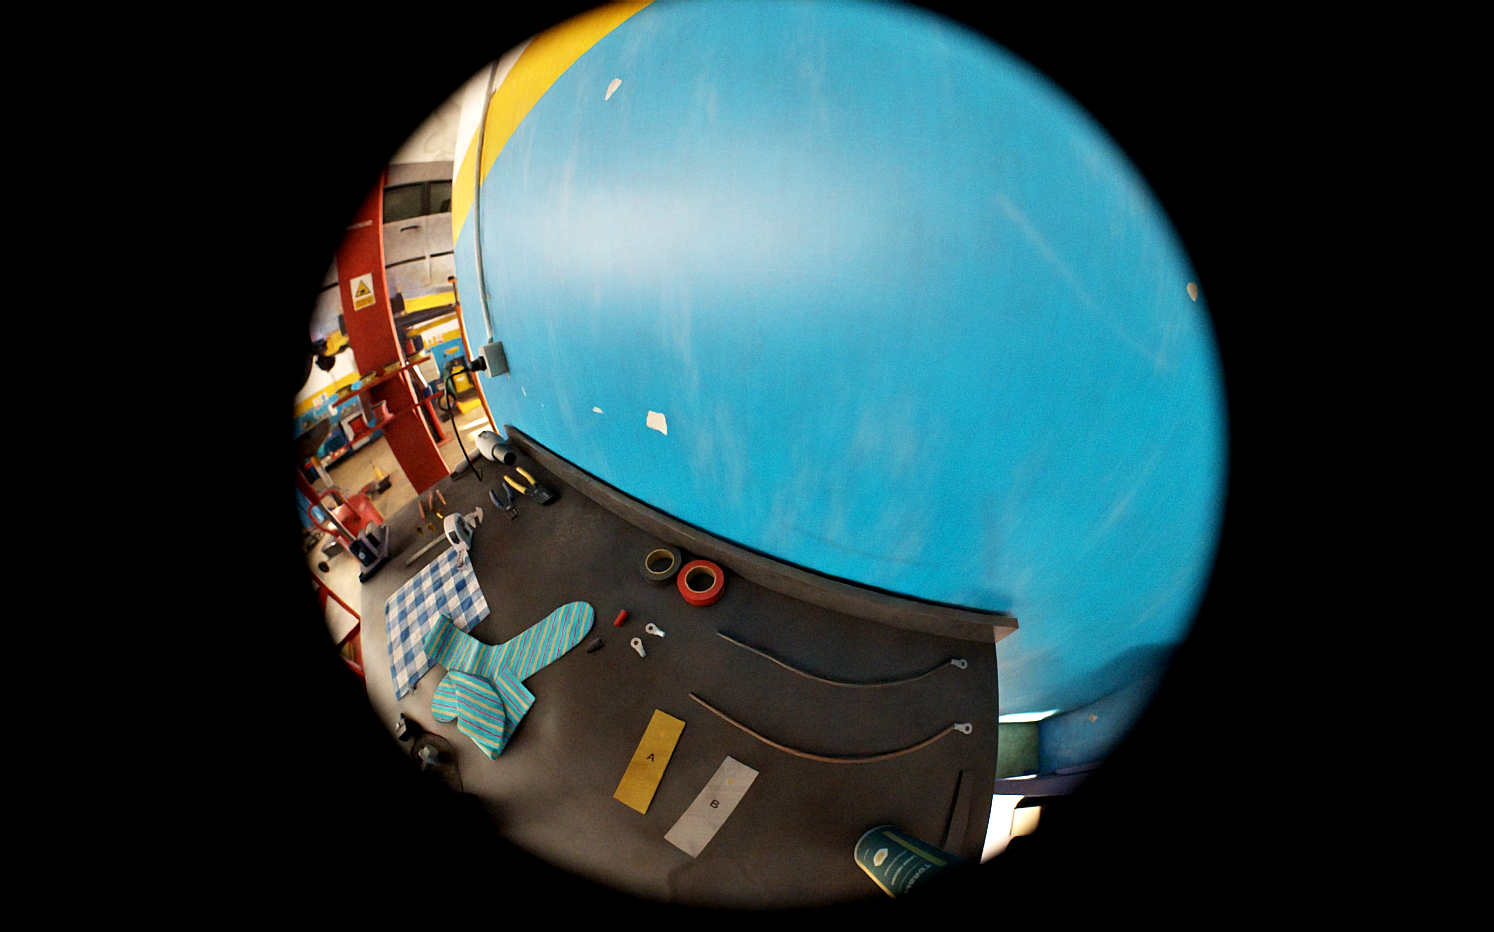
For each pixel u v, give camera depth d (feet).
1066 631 0.553
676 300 0.648
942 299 0.403
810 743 0.497
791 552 0.969
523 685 0.490
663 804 0.289
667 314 0.682
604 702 0.547
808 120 0.290
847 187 0.359
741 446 0.808
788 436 0.721
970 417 0.486
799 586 0.930
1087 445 0.346
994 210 0.258
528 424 1.696
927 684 0.612
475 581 0.773
